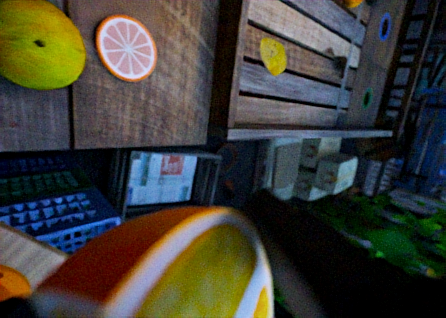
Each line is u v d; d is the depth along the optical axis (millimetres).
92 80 307
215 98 431
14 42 197
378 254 1722
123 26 307
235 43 383
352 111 897
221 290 52
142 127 366
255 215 55
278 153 1739
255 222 60
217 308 50
